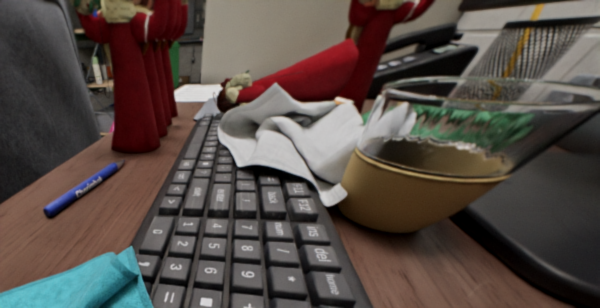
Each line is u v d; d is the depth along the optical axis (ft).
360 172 0.481
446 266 0.439
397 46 1.515
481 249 0.467
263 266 0.383
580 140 0.756
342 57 0.833
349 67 0.836
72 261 0.503
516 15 1.298
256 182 0.602
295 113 0.881
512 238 0.431
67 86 1.362
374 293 0.403
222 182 0.587
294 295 0.319
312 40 1.941
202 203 0.515
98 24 0.741
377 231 0.524
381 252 0.475
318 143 0.734
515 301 0.378
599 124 0.722
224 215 0.497
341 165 0.587
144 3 0.816
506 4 0.655
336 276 0.327
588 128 0.743
